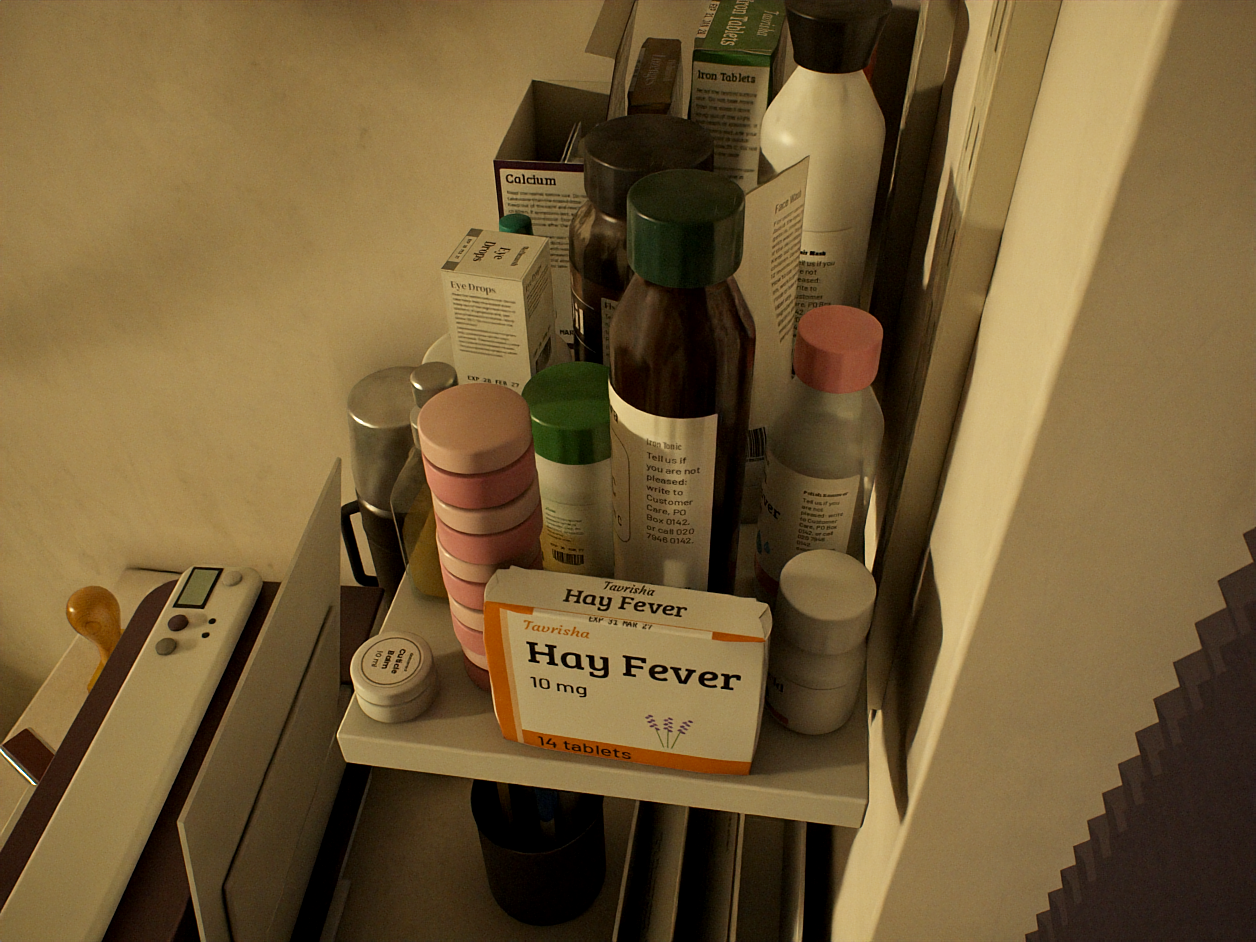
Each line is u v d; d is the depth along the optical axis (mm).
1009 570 279
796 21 388
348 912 710
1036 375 245
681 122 442
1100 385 237
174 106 639
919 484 362
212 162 661
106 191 687
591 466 394
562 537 414
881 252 512
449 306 414
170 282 730
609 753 367
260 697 480
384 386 709
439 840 748
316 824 671
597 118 567
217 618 713
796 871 592
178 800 635
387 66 603
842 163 410
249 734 473
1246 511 254
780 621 350
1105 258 216
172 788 641
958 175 308
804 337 339
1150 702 306
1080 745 324
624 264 432
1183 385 233
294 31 597
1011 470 260
